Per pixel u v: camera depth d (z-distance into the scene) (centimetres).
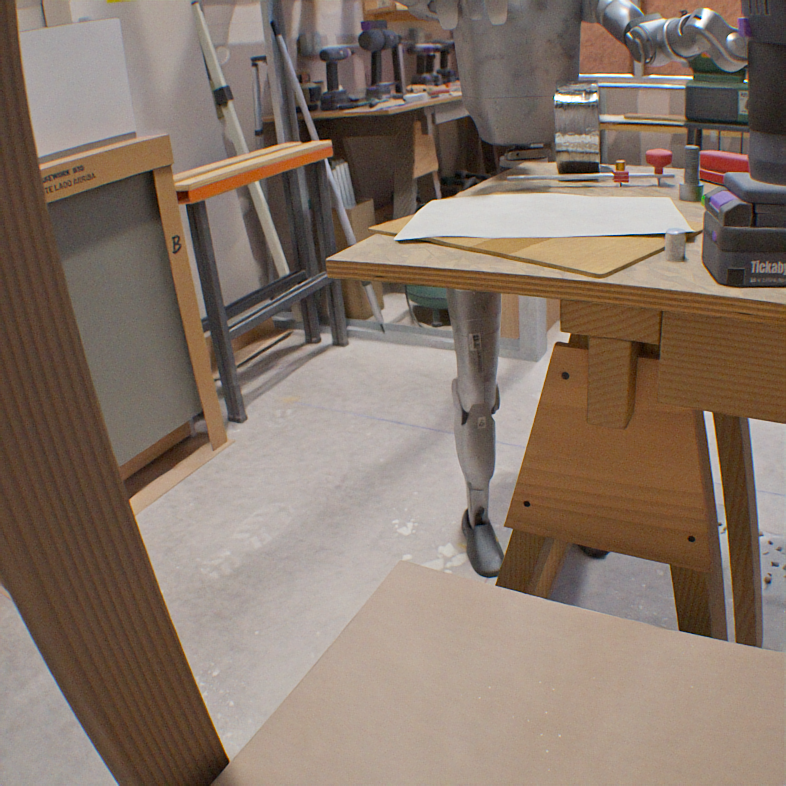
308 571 151.6
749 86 48.4
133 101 216.8
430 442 195.7
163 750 47.5
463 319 123.9
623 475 68.8
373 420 209.9
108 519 41.2
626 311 57.6
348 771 51.5
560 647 61.2
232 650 131.7
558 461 72.0
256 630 136.3
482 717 55.2
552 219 72.8
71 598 39.2
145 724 45.7
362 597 142.8
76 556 39.3
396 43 317.1
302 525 166.8
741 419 96.5
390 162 390.1
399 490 176.4
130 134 169.0
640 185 89.0
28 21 187.6
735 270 51.5
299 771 51.7
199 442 206.5
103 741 43.4
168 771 48.2
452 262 63.5
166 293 180.0
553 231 68.6
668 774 47.4
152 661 45.9
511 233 69.0
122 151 155.4
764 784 44.2
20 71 30.9
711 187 86.3
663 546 69.9
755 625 108.0
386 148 384.2
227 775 51.5
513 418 203.2
